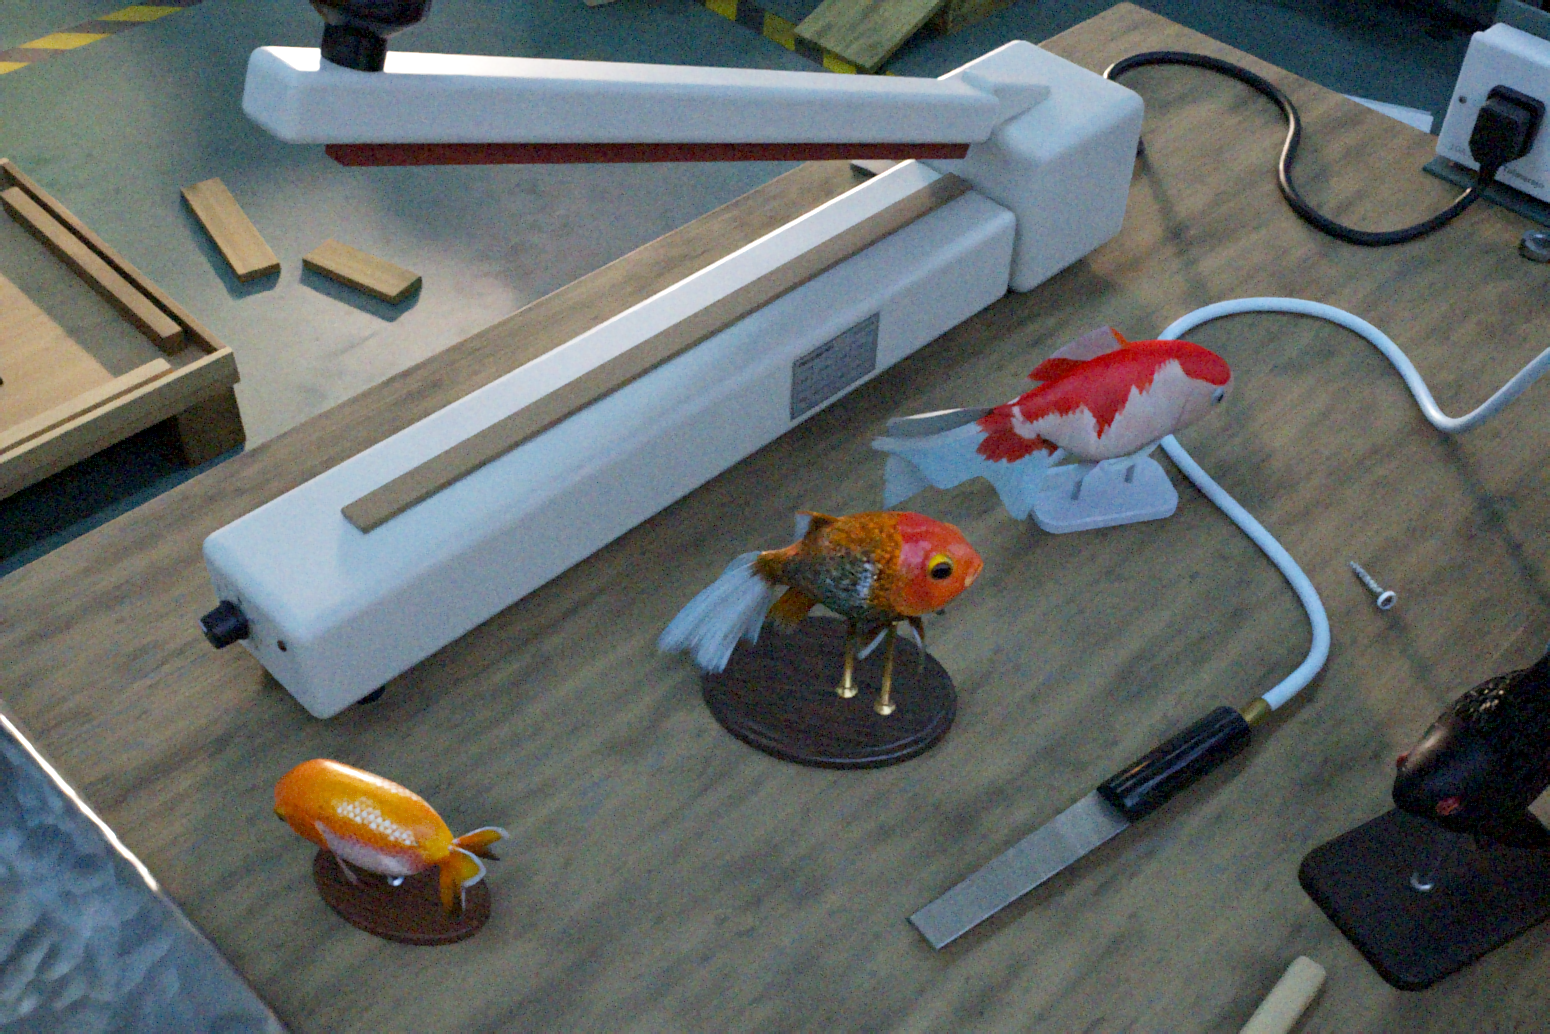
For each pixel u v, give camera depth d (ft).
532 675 2.519
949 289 3.030
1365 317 3.233
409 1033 2.086
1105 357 2.614
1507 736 1.971
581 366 2.712
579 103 2.255
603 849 2.295
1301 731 2.478
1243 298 3.267
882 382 3.048
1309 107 3.815
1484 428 2.999
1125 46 4.001
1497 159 3.414
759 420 2.804
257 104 1.965
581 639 2.574
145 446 6.904
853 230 2.992
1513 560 2.754
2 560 6.407
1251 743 2.459
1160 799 2.324
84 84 9.025
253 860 2.266
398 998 2.121
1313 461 2.921
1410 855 2.288
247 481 2.812
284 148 8.597
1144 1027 2.119
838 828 2.331
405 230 8.085
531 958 2.169
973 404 3.009
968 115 2.943
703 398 2.673
